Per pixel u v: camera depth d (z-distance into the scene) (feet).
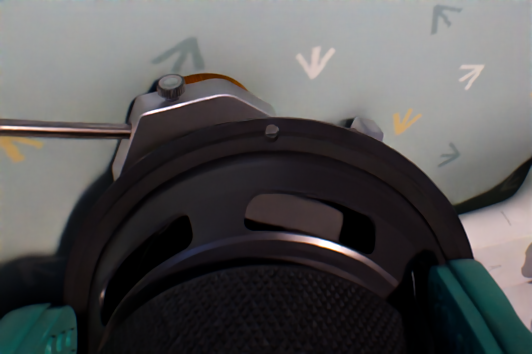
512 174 0.889
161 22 0.464
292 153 0.403
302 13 0.530
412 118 0.692
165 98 0.455
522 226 0.735
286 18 0.524
